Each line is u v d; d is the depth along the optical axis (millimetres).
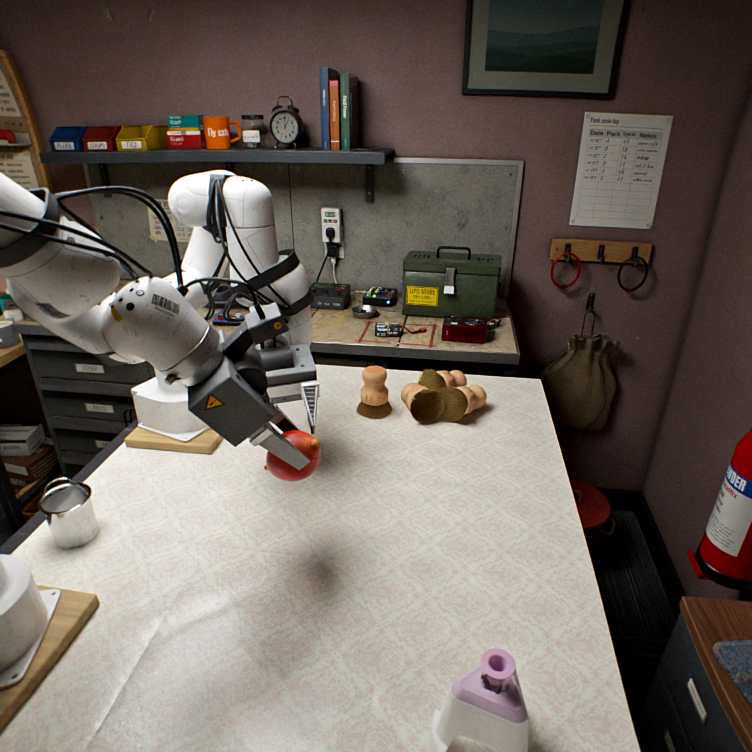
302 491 909
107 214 2005
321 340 1561
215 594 712
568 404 2034
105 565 752
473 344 1546
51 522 757
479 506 879
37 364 1747
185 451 1008
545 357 2041
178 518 845
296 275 898
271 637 654
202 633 656
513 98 1669
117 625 662
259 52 1700
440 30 1609
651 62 1573
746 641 800
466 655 635
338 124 1611
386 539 808
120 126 1727
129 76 1781
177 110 1813
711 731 765
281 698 583
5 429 2277
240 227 838
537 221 1826
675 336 1939
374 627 669
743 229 1545
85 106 1844
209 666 616
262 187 837
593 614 689
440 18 1595
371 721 561
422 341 1563
